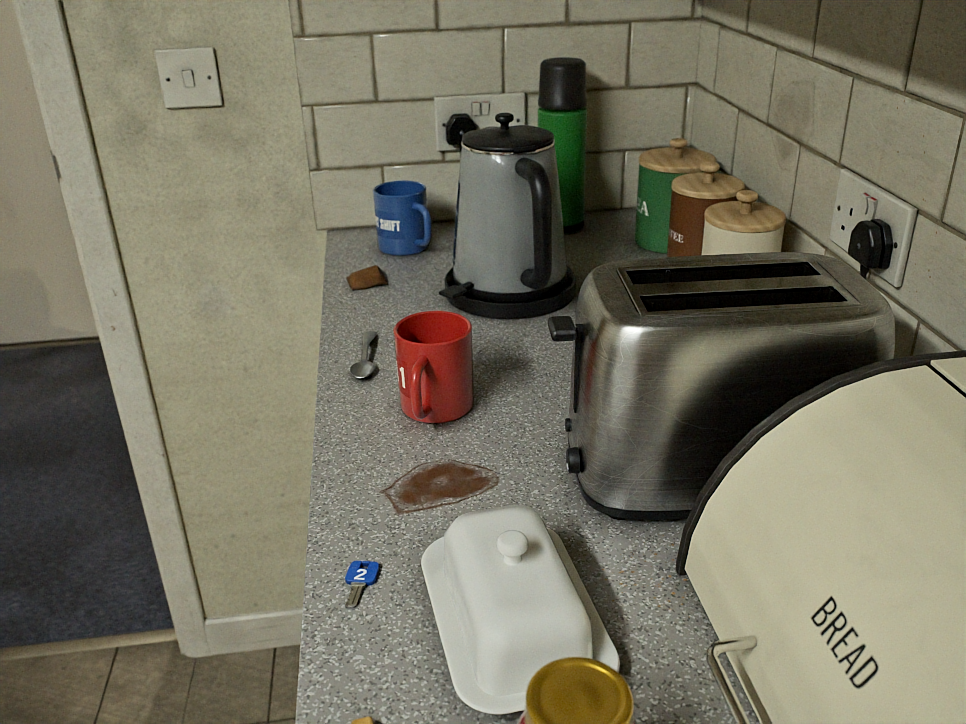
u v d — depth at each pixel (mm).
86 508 2318
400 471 866
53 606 2002
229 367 1577
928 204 869
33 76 1314
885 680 490
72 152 1357
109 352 1523
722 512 669
